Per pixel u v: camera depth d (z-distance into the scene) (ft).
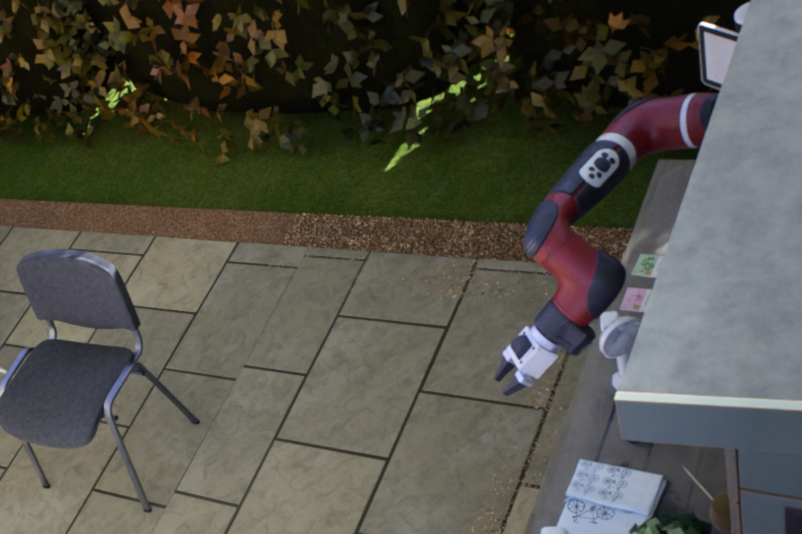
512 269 13.770
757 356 3.985
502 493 11.785
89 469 14.394
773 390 3.863
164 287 16.179
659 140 7.206
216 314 15.359
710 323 4.181
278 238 15.926
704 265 4.378
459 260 14.223
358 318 14.265
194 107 17.722
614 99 14.298
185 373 14.847
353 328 14.175
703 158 4.766
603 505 7.976
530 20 13.786
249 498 13.062
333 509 12.497
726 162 4.684
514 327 13.169
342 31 15.217
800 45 4.928
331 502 12.569
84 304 13.293
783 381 3.866
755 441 3.967
